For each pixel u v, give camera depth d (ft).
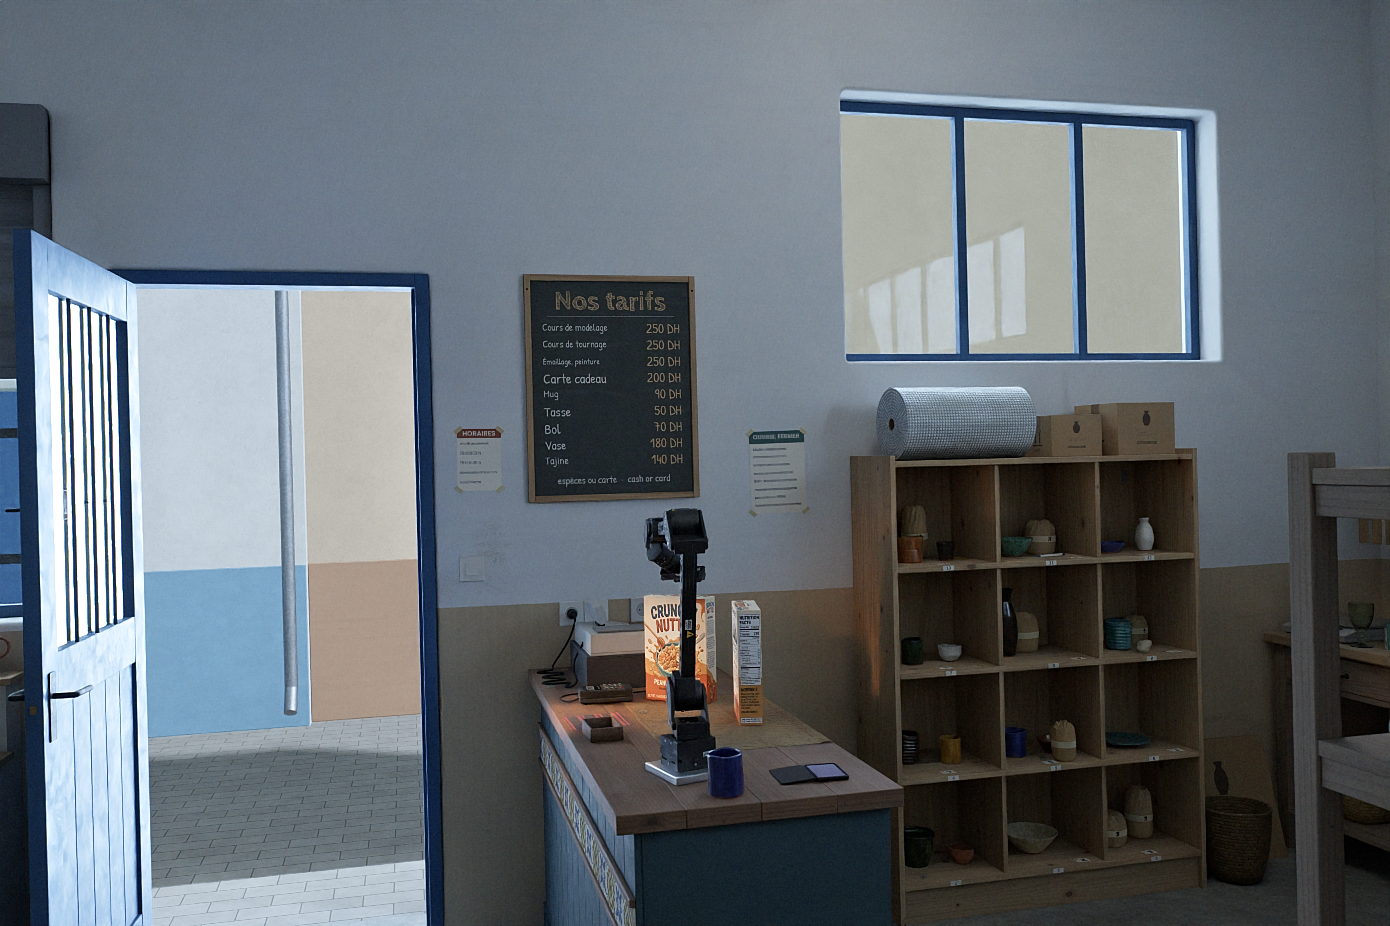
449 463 12.845
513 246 13.021
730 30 13.635
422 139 12.785
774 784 8.211
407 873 14.959
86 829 10.236
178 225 12.184
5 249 12.012
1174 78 15.071
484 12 12.951
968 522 13.818
